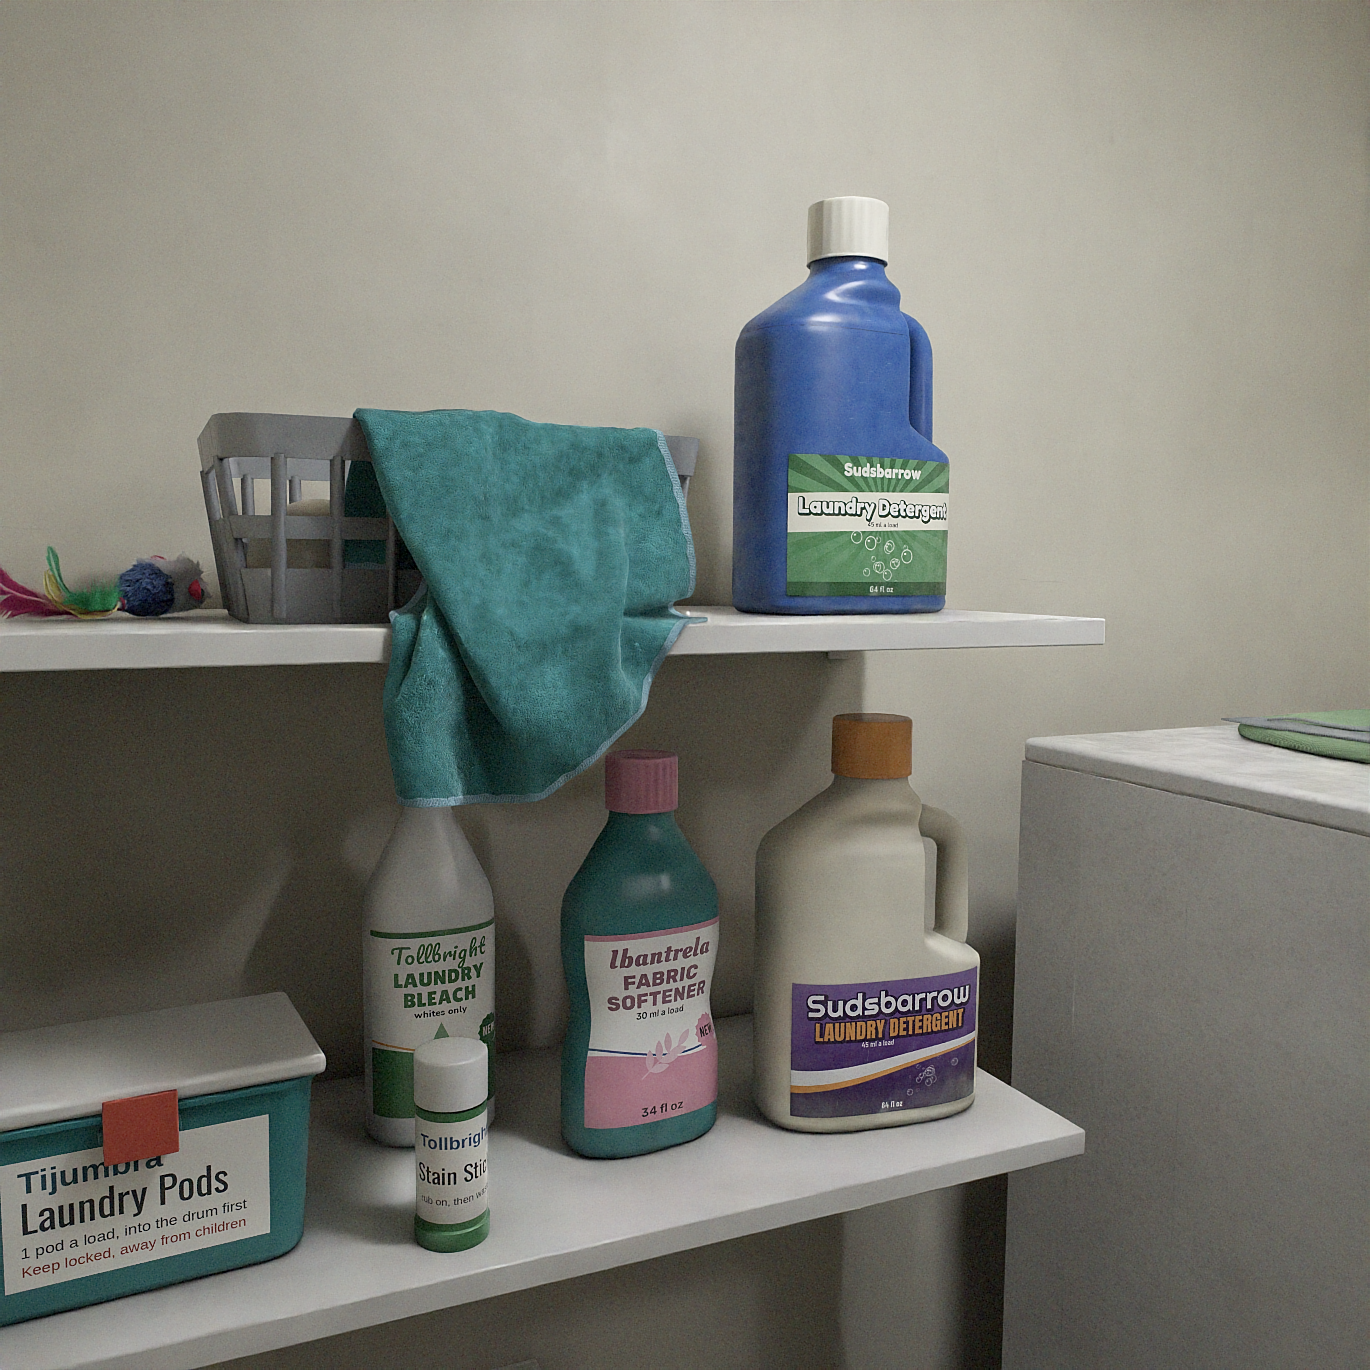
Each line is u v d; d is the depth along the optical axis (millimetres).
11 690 837
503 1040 1005
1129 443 1221
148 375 855
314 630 626
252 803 908
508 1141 848
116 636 588
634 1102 820
